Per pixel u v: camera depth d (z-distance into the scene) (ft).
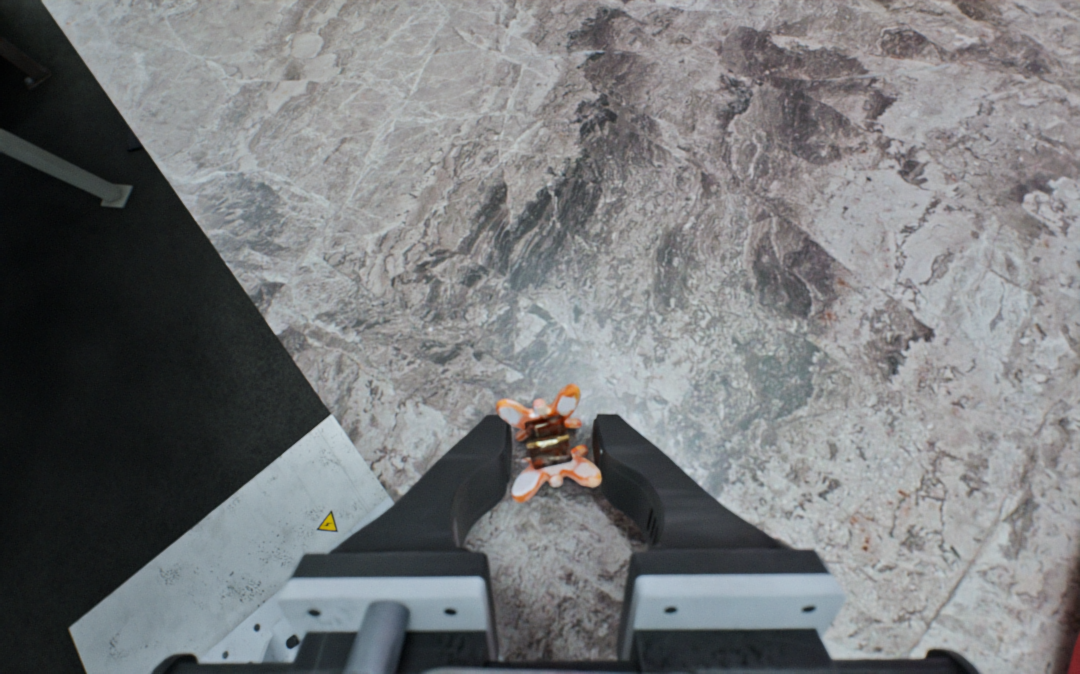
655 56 0.762
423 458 0.598
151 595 1.314
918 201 0.646
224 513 1.365
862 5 0.758
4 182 3.871
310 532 1.328
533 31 0.802
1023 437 0.546
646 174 0.697
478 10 0.828
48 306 3.464
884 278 0.617
